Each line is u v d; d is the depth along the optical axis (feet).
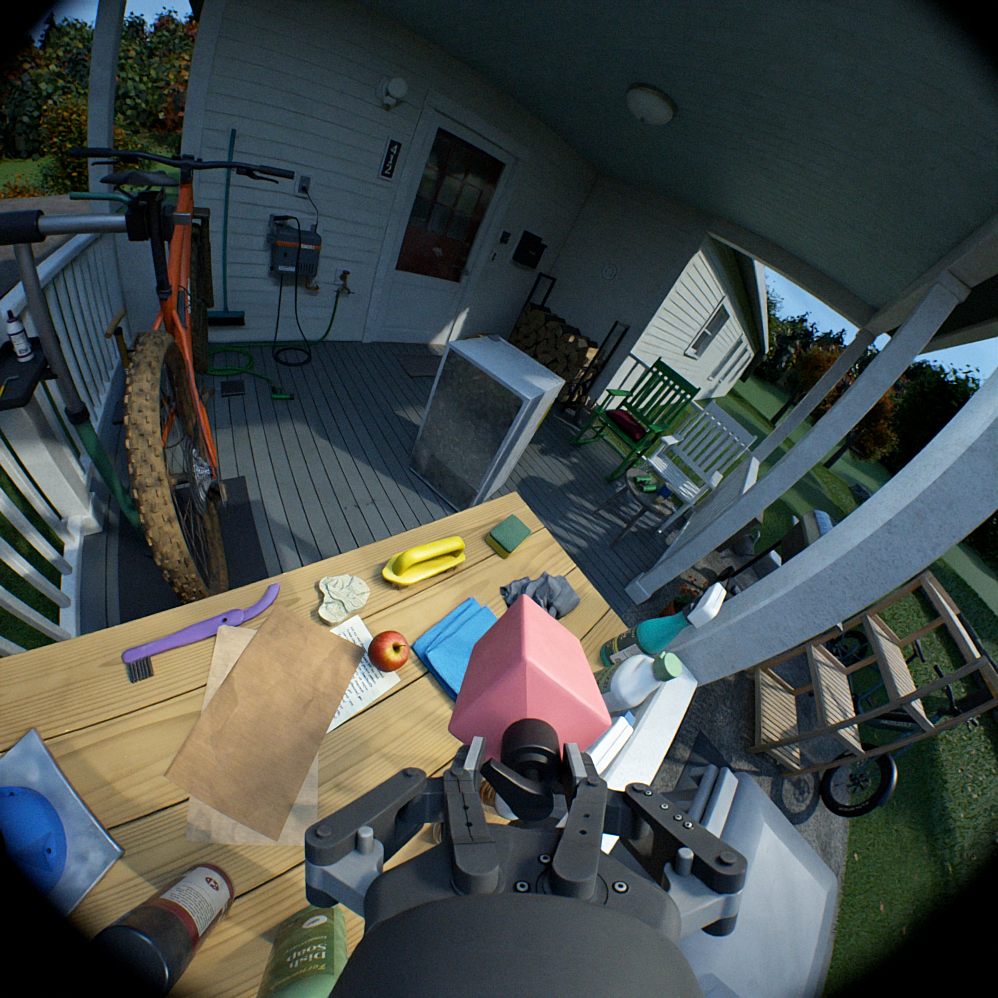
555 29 2.818
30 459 1.671
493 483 5.886
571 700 0.532
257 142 4.019
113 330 2.721
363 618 1.521
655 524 8.434
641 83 3.304
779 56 1.545
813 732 3.269
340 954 0.333
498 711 0.529
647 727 1.454
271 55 2.988
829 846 2.687
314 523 4.485
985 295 1.790
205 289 3.500
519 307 12.096
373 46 3.740
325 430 5.939
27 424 1.529
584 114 5.340
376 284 7.945
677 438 8.147
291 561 3.914
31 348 1.211
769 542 11.257
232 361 6.074
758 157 3.475
